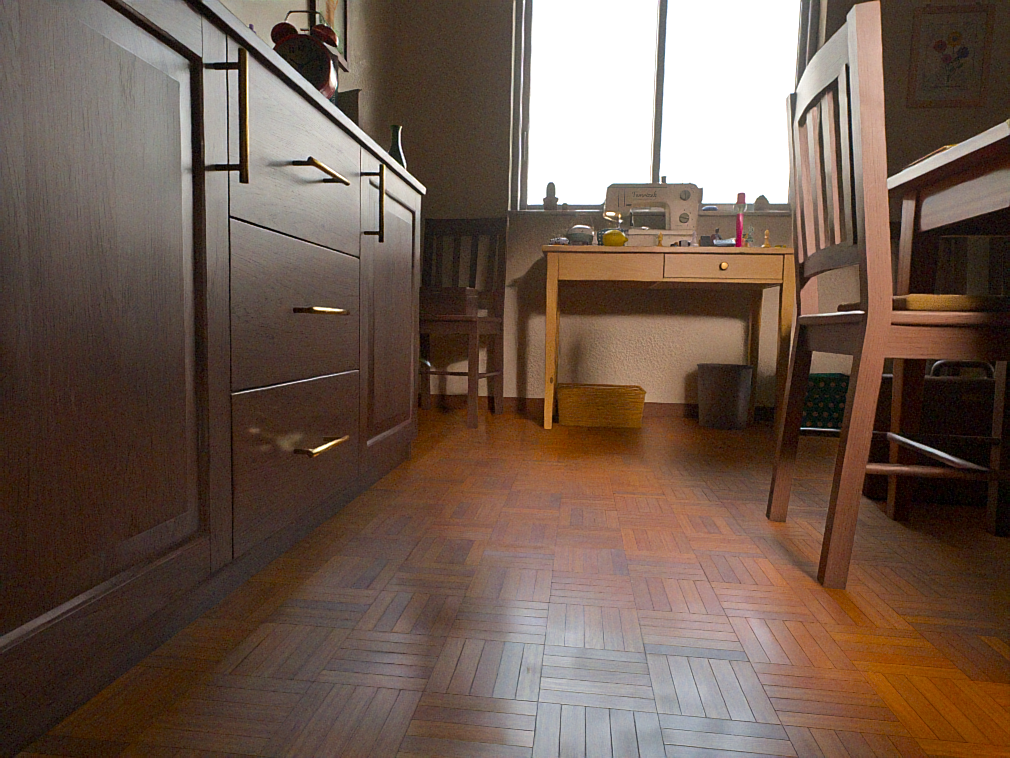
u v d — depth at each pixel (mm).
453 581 1041
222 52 849
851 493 1035
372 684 739
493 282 3125
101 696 705
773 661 814
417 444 2220
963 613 971
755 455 2173
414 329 1879
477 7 3029
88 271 633
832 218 1147
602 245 2659
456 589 1010
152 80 717
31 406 573
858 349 1032
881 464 1036
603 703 713
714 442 2408
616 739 651
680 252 2488
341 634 856
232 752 618
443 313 2700
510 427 2645
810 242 1304
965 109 2821
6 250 543
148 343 725
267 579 1032
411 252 1848
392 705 700
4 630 562
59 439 605
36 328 575
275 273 1016
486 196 3096
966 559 1207
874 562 1178
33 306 571
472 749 631
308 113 1116
